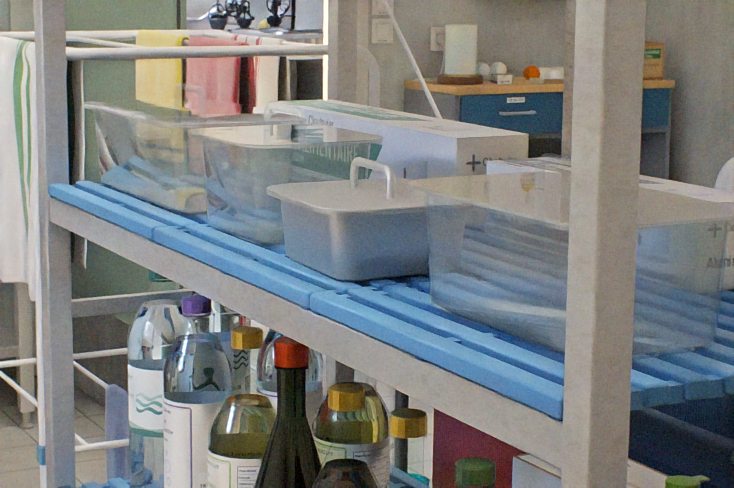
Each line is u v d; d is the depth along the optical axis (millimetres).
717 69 5594
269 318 1436
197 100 2430
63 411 2063
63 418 2065
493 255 1546
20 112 2368
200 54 2217
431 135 1735
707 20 5621
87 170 4623
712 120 5637
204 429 1794
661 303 1325
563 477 1031
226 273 1515
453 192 1474
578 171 991
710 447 1651
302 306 1370
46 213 2011
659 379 1080
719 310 1310
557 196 1528
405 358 1217
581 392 1006
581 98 983
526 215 1576
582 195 989
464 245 1594
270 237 1622
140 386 1899
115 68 4356
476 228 1702
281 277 1417
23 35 2614
